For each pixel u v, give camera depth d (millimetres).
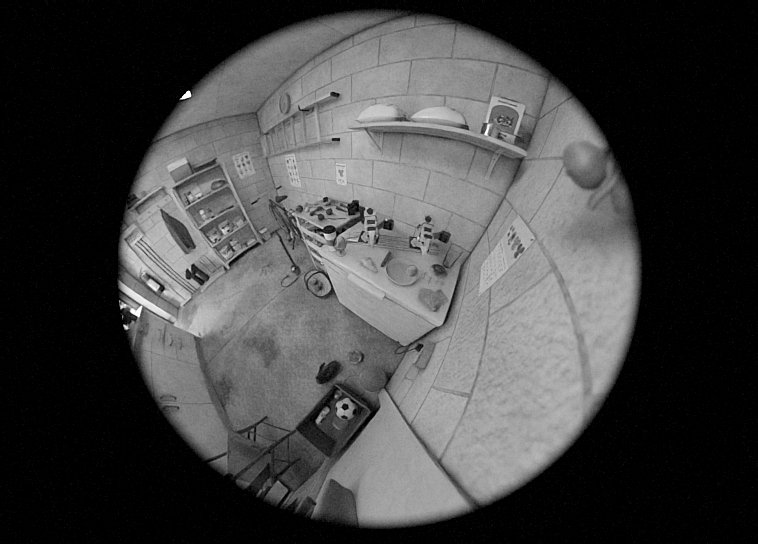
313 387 883
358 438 521
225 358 817
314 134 862
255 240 1962
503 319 238
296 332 1209
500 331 226
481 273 511
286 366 962
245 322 1157
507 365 152
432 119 357
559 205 140
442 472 67
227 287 1418
